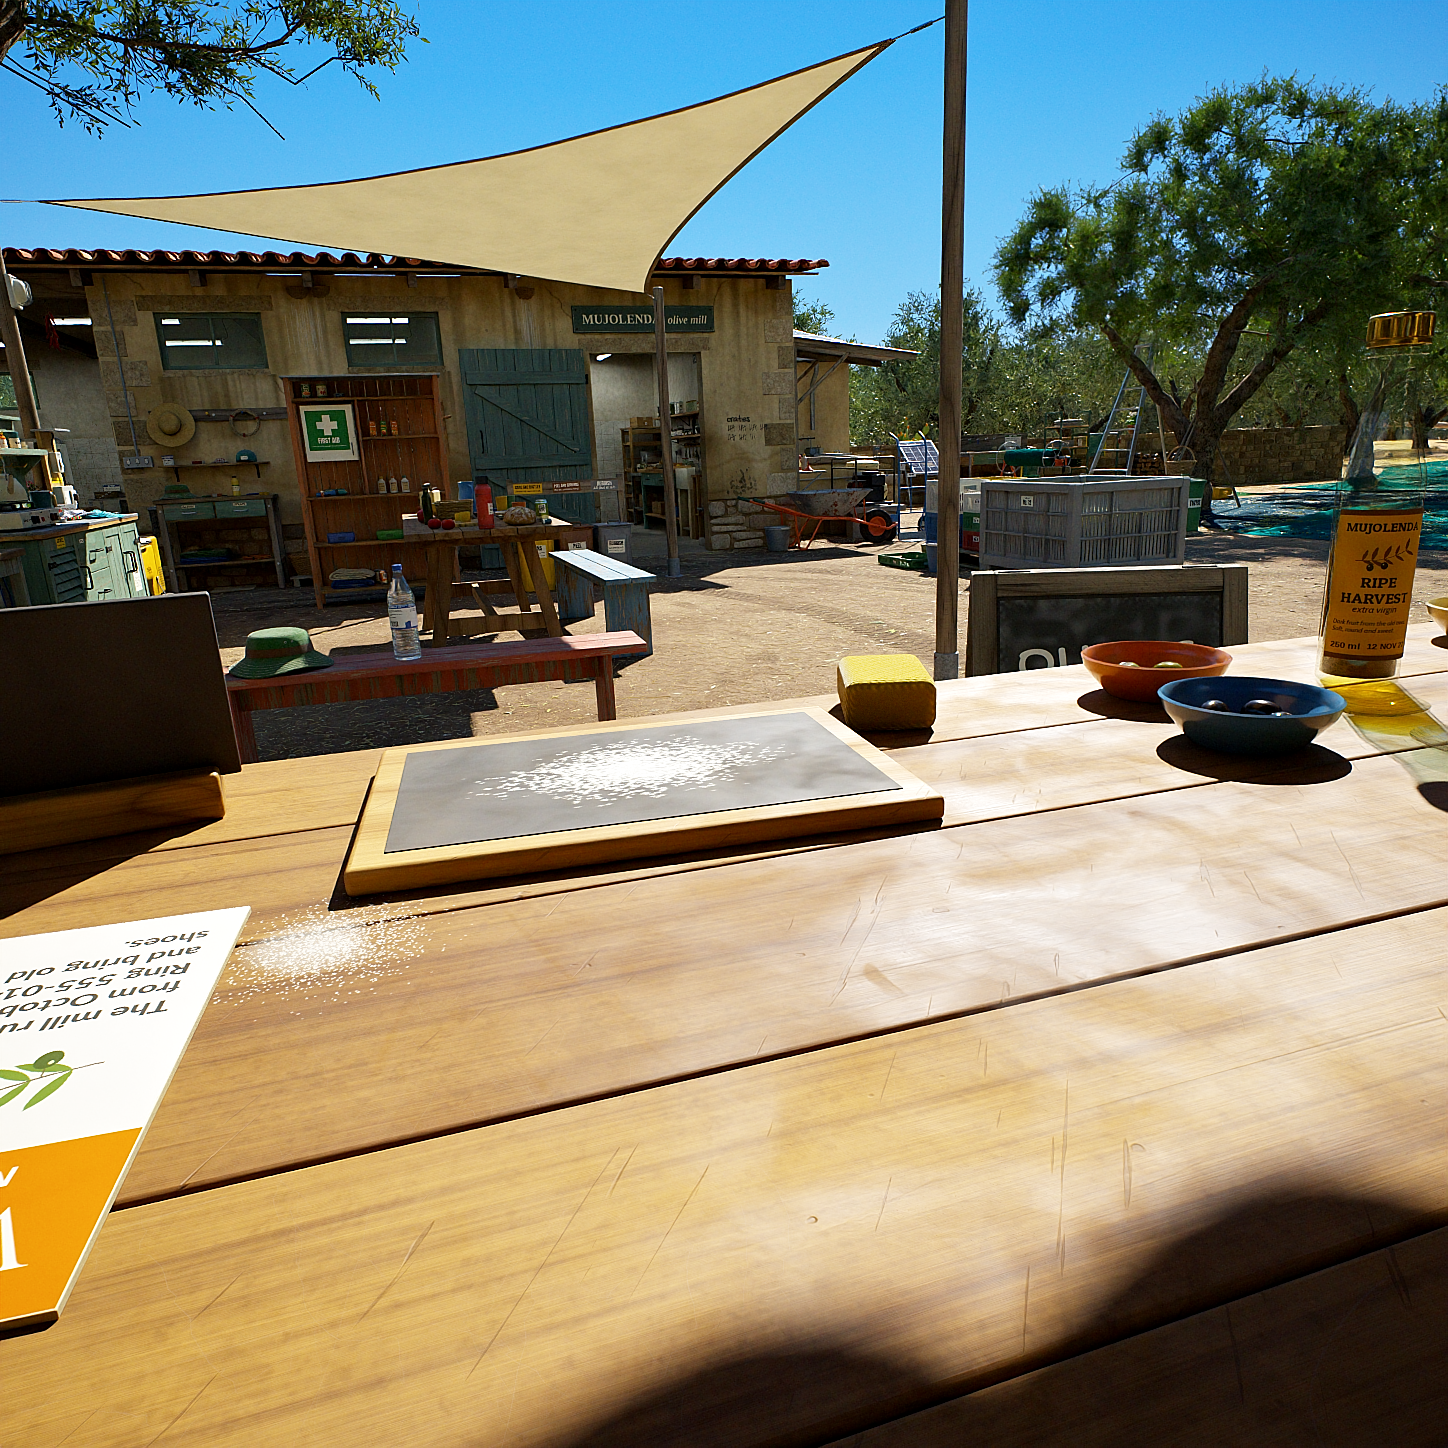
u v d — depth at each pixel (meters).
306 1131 0.262
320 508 8.122
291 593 9.065
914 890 0.387
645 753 0.535
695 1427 0.178
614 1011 0.312
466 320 9.880
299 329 9.460
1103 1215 0.222
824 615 6.667
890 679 0.595
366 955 0.355
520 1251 0.219
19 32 3.546
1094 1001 0.306
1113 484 7.058
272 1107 0.272
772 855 0.428
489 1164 0.247
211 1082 0.285
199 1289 0.213
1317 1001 0.301
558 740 0.567
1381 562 0.631
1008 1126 0.252
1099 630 1.896
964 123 3.958
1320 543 9.493
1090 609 1.897
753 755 0.524
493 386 9.873
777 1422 0.178
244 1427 0.182
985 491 8.010
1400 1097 0.257
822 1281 0.208
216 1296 0.211
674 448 15.362
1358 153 11.006
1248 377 13.169
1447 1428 0.172
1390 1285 0.201
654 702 4.525
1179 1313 0.199
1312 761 0.516
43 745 0.470
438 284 9.726
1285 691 0.570
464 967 0.343
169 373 9.218
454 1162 0.248
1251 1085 0.264
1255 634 5.466
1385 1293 0.199
